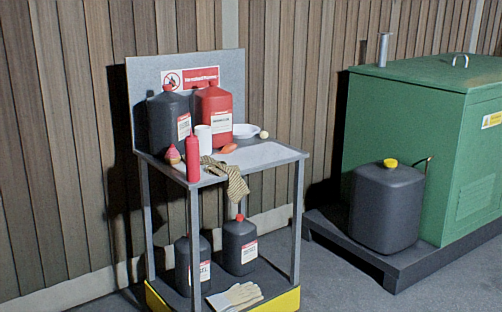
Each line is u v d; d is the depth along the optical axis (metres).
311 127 2.943
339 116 3.065
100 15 1.974
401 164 2.564
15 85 1.850
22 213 2.012
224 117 2.017
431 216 2.548
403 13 3.160
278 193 2.926
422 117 2.468
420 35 3.345
